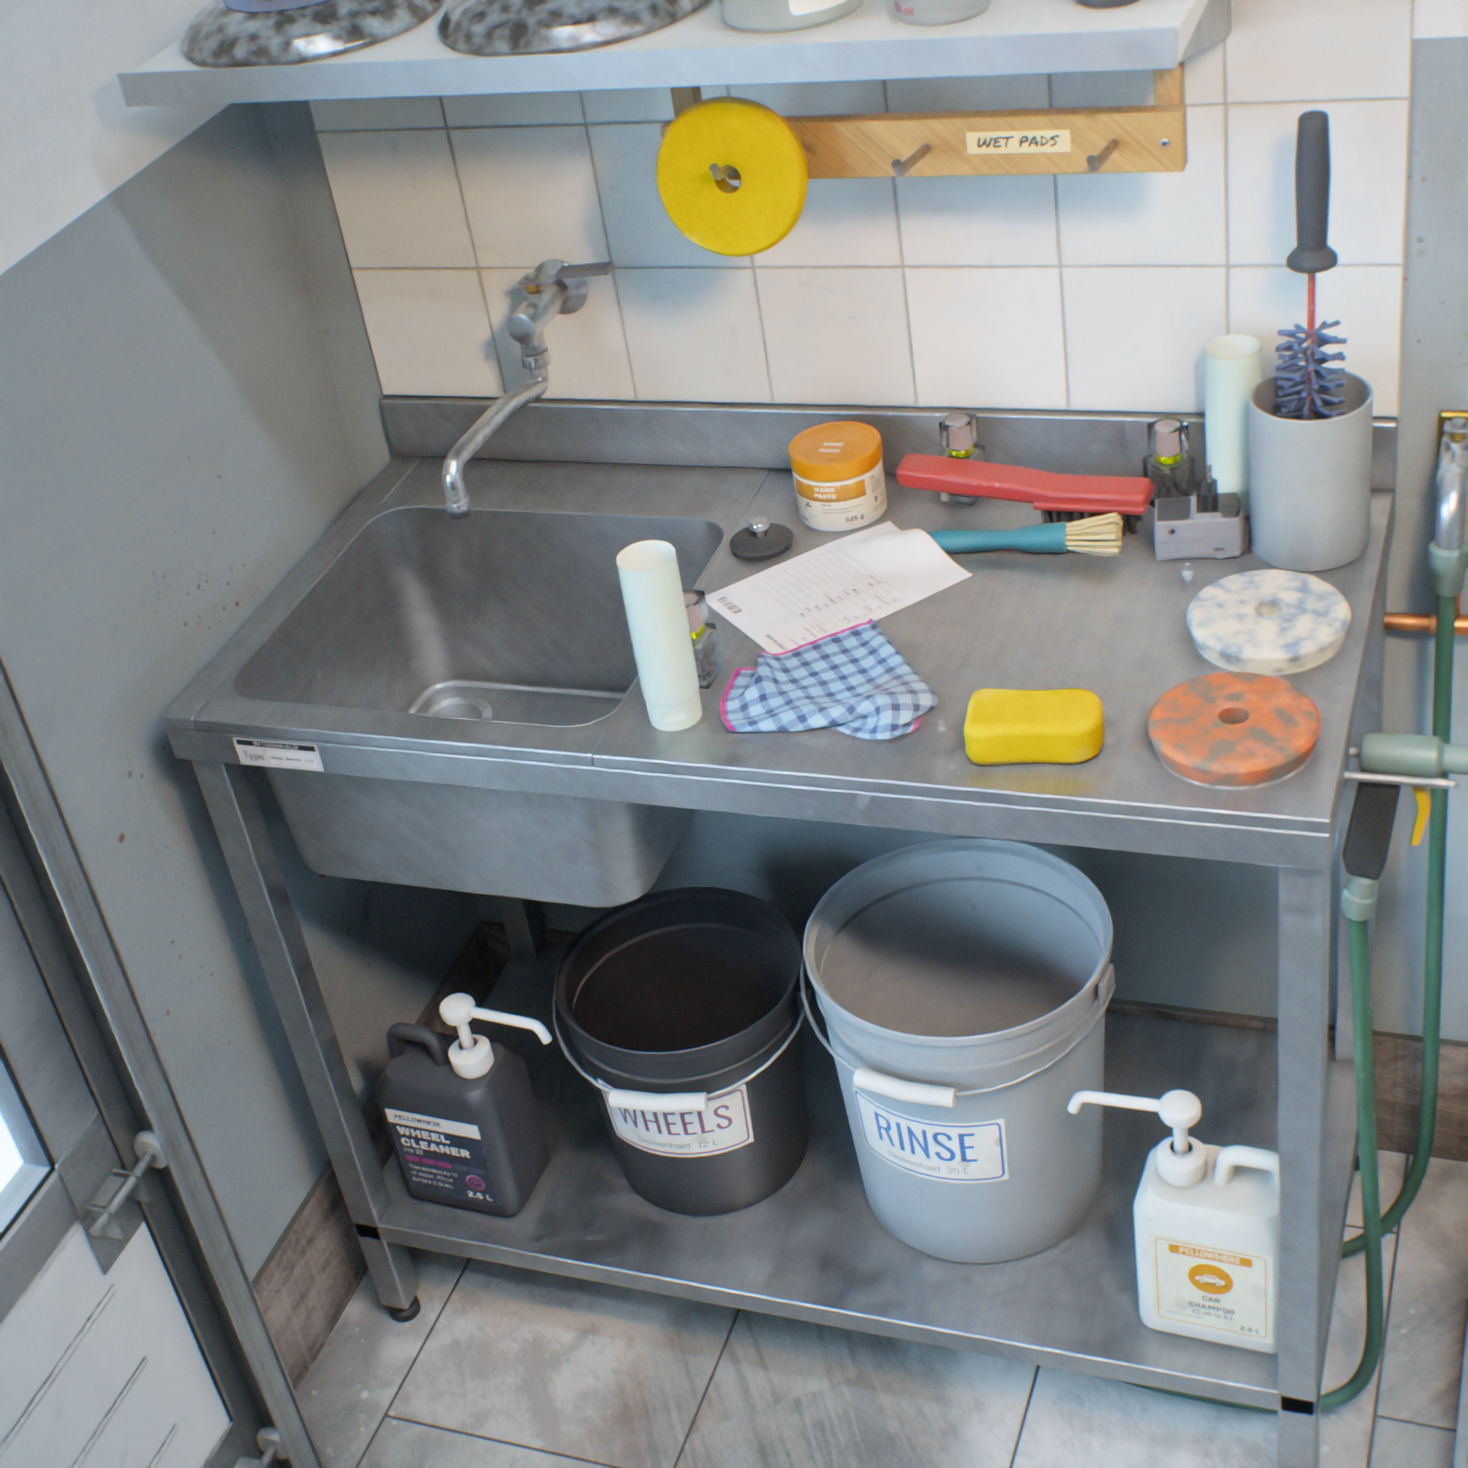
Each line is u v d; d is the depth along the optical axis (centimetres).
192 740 205.5
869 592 202.6
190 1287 218.9
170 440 213.2
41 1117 194.4
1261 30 183.1
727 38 170.5
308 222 229.6
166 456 212.8
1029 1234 223.8
